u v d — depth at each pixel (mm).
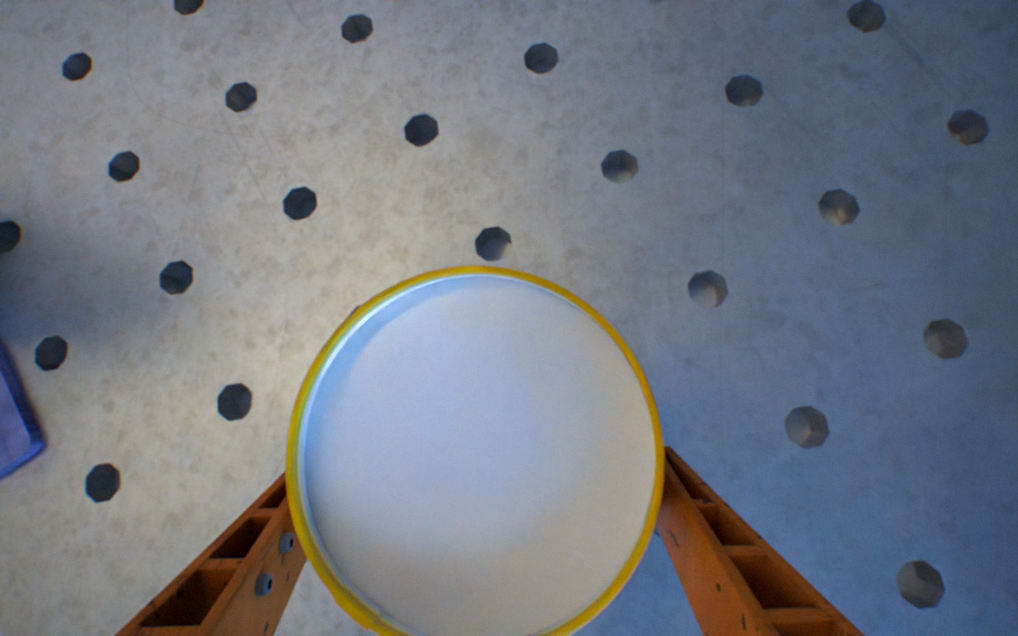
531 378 83
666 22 188
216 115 196
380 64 195
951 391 157
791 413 171
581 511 79
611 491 79
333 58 197
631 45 187
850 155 173
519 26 193
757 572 70
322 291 180
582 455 80
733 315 166
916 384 158
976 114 173
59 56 208
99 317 185
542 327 85
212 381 177
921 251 165
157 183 193
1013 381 156
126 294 186
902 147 172
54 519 172
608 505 79
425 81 192
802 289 166
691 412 162
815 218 170
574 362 83
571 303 84
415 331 86
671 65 184
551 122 184
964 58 176
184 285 197
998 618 145
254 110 195
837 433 157
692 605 77
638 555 72
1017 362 157
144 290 185
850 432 157
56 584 168
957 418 155
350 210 184
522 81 188
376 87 193
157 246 188
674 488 85
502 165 183
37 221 194
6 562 171
